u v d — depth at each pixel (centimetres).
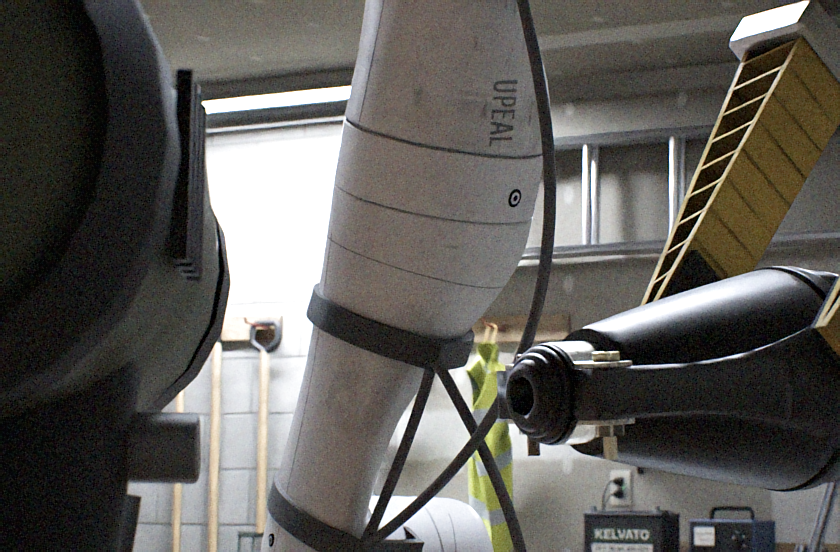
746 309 42.3
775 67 51.2
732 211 48.1
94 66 22.2
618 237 661.8
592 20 597.8
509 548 659.4
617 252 651.1
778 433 41.9
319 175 720.3
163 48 641.1
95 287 22.2
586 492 657.0
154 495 738.8
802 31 50.4
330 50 640.8
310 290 716.6
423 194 85.7
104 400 26.3
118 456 26.5
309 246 719.2
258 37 624.7
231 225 736.0
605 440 40.1
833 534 616.4
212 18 601.5
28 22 22.0
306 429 90.5
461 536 93.0
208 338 35.2
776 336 42.0
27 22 22.0
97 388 26.2
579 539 656.3
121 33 22.2
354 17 598.0
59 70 22.0
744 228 48.3
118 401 26.6
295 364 716.1
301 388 92.1
